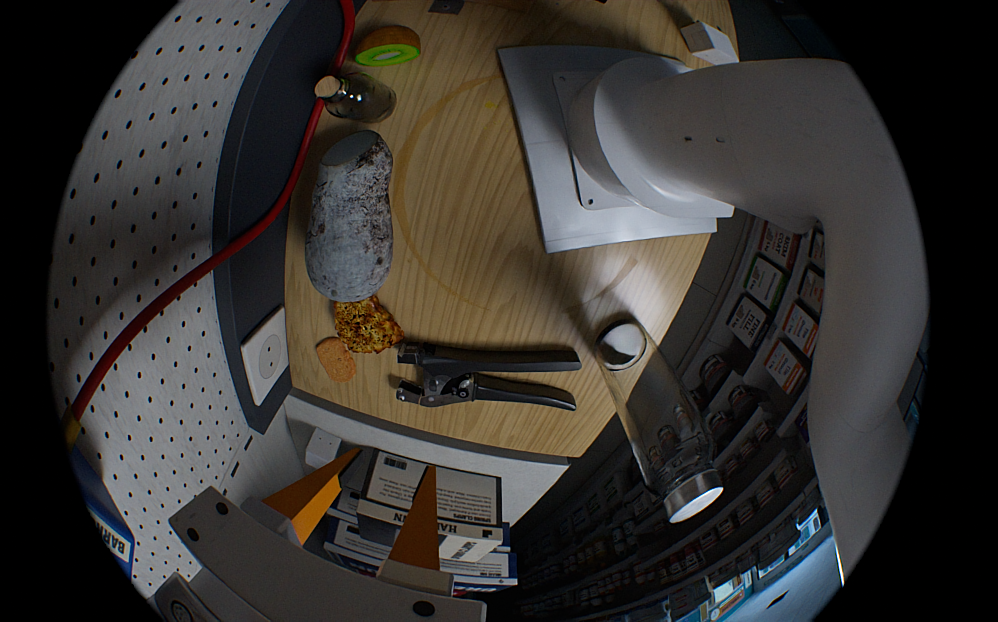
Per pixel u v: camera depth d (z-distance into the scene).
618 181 0.167
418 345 0.313
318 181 0.181
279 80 0.122
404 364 0.333
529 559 2.215
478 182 0.244
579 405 0.362
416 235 0.266
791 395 0.753
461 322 0.307
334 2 0.092
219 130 0.107
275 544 0.053
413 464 0.409
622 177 0.162
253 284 0.219
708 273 1.198
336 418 0.384
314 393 0.363
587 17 0.148
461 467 0.426
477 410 0.365
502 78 0.195
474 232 0.265
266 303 0.252
